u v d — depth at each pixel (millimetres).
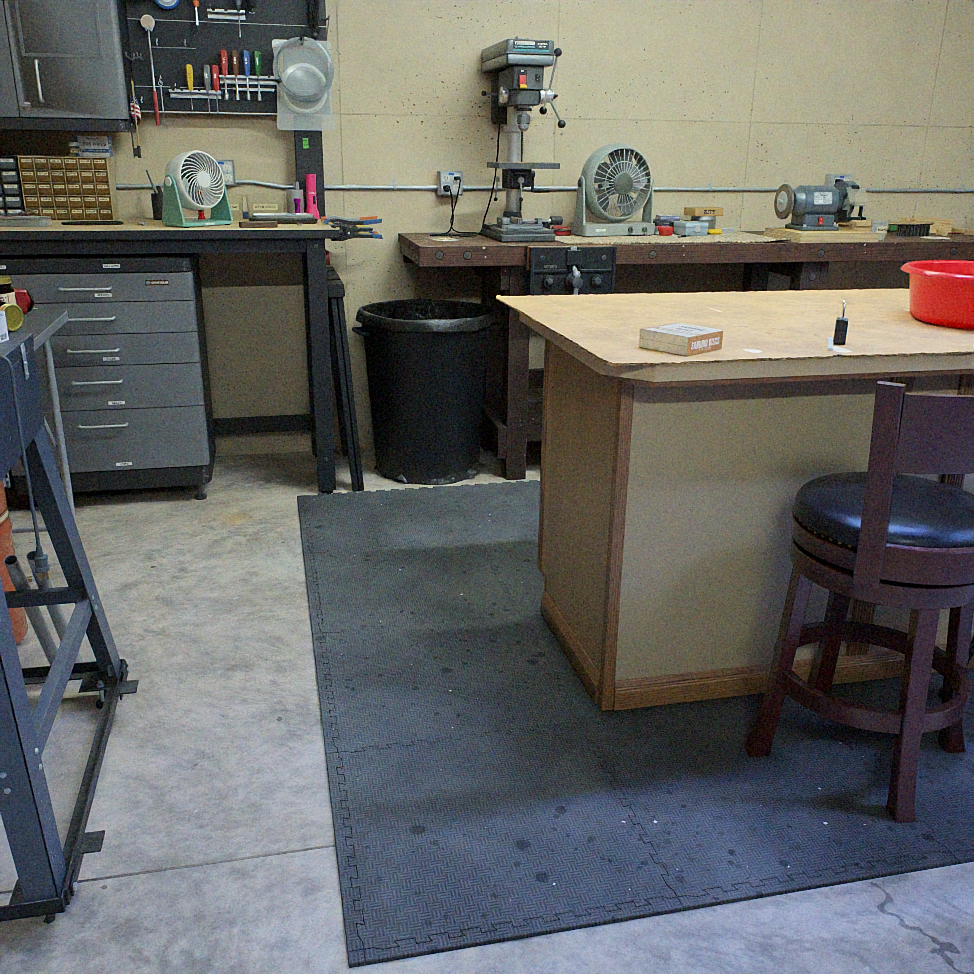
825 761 2218
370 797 2073
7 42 3329
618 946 1706
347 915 1754
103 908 1774
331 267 4112
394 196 4151
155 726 2331
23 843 1658
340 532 3494
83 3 3341
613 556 2261
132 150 3862
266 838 1959
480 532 3512
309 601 2961
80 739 2276
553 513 2735
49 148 3794
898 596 1910
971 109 4618
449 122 4100
